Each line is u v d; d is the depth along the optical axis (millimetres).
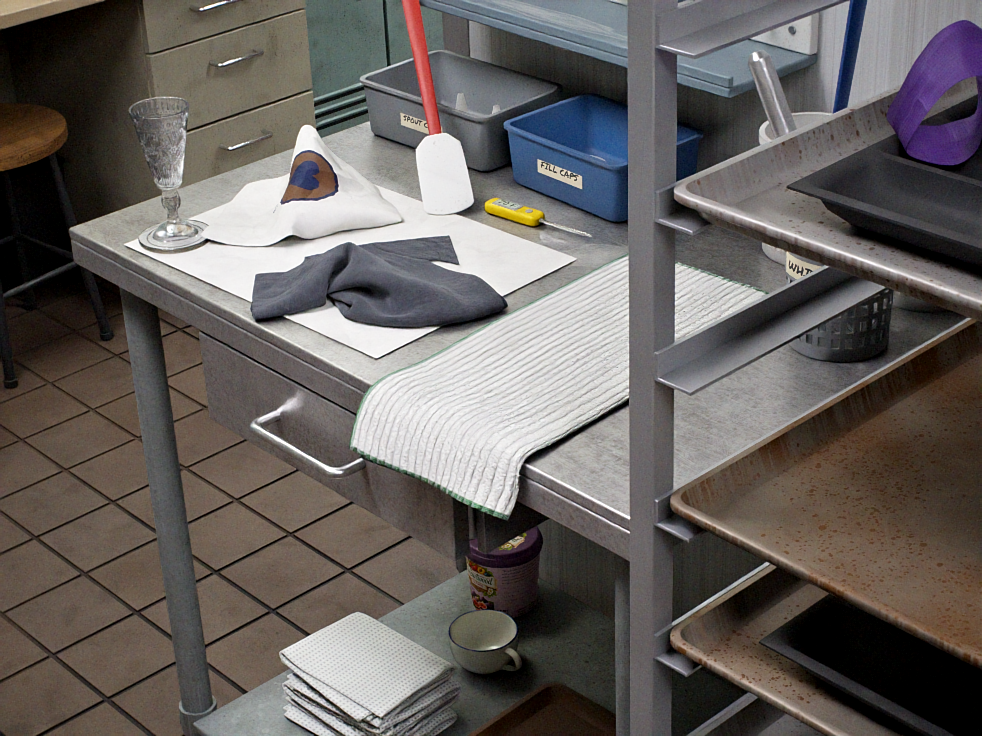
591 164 2088
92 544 3201
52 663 2911
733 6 1284
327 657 2429
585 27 2152
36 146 3561
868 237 1260
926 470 1474
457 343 1840
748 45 2075
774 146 1350
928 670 1435
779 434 1487
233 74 3821
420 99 2265
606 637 2584
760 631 1508
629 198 1316
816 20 2023
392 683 2375
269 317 1922
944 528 1401
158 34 3663
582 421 1707
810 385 1762
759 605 1532
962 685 1414
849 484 1460
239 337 1951
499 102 2372
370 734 2364
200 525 3241
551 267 2006
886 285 1190
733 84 1968
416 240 2075
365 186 2181
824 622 1478
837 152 1389
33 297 4003
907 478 1465
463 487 1679
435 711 2415
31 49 4015
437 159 2164
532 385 1764
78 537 3222
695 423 1708
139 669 2889
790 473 1478
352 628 2480
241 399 1999
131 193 3915
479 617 2561
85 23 3802
